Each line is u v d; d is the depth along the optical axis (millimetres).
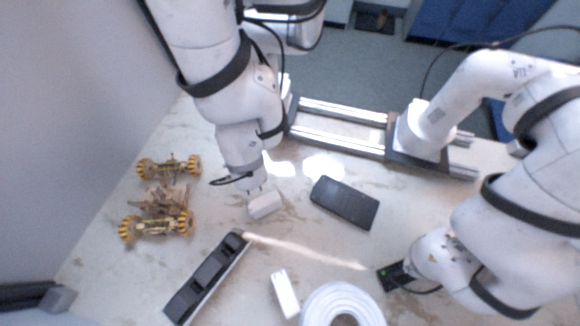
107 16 451
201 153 619
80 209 491
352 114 652
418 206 549
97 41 444
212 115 284
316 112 686
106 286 460
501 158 618
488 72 358
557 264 203
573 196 171
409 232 518
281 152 622
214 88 244
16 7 322
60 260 473
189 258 488
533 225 198
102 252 492
